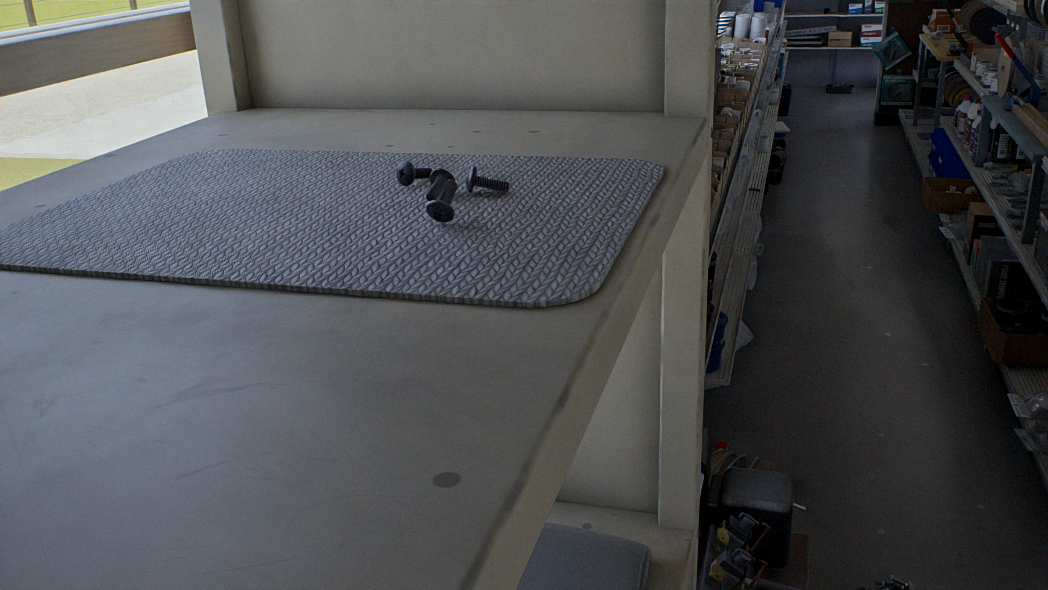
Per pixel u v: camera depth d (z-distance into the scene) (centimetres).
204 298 37.1
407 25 70.8
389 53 72.0
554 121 66.1
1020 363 323.8
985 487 284.5
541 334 32.5
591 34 67.1
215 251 41.8
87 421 28.1
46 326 35.2
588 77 68.3
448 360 30.9
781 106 796.4
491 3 68.3
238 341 33.1
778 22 644.6
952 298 420.9
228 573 21.1
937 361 364.1
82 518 23.3
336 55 73.3
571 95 69.2
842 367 363.2
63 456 26.2
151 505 23.8
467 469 24.7
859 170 629.4
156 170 56.8
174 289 38.2
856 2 882.5
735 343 294.8
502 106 71.1
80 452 26.4
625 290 36.9
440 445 25.9
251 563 21.4
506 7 68.1
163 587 20.7
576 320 33.5
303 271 38.8
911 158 653.2
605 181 49.7
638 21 65.8
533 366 30.2
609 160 53.9
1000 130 453.1
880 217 533.7
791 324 402.7
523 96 70.3
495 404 28.0
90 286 39.0
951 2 709.7
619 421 78.6
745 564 141.8
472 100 71.6
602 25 66.6
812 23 900.8
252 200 49.4
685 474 76.4
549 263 38.4
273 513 23.2
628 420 78.4
